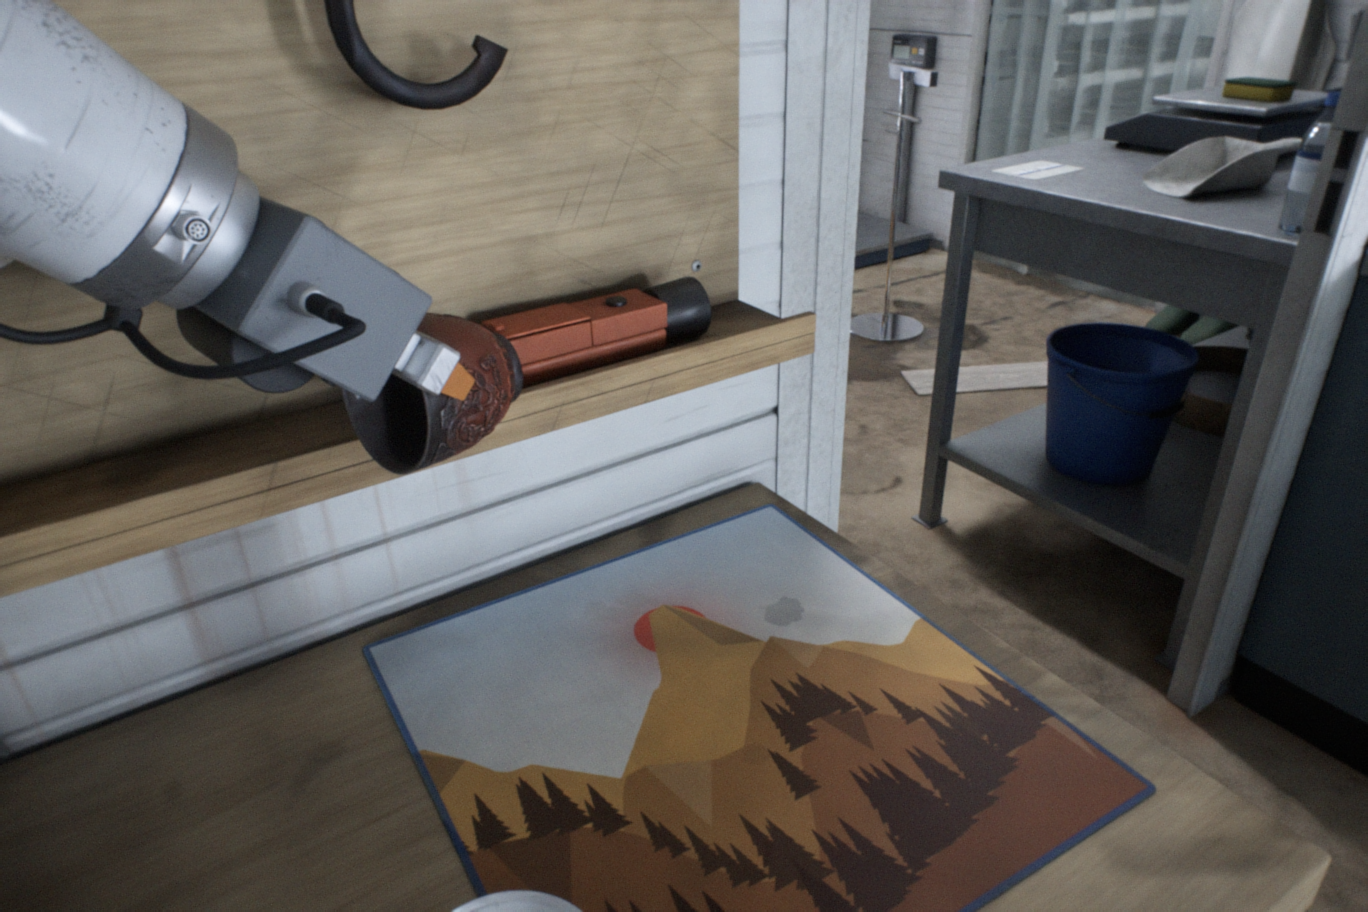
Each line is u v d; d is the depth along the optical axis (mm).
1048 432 2124
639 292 642
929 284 4002
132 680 613
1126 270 1767
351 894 491
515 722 596
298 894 492
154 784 561
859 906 477
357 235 554
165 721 607
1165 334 2080
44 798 554
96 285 328
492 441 554
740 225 744
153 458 525
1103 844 506
